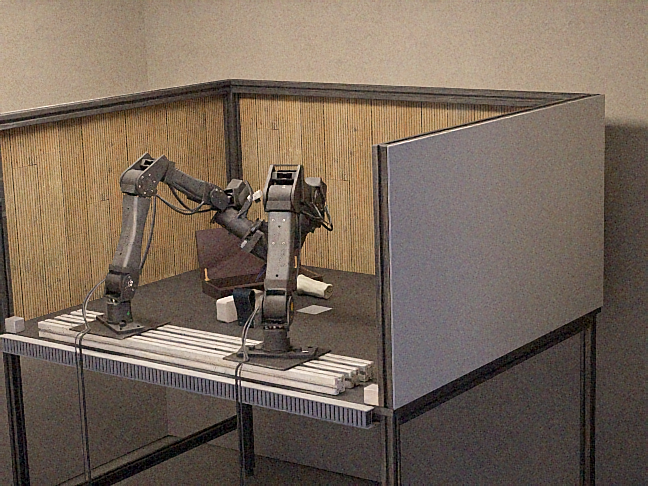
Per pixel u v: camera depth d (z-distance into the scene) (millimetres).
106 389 5030
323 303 4142
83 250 4221
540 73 4171
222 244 4342
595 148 3878
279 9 4665
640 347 4155
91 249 4247
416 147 3161
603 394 4253
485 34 4250
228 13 4789
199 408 5213
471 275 3411
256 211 4710
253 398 3411
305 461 4970
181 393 5250
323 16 4571
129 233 3774
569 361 4298
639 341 4153
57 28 4676
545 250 3703
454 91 4127
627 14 3983
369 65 4506
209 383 3488
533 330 3693
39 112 3977
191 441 4634
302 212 3550
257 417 5059
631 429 4222
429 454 4660
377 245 3142
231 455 5110
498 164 3462
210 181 4648
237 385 3398
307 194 3660
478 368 3495
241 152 4697
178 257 4560
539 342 3740
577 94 3903
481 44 4264
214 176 4661
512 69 4221
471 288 3417
